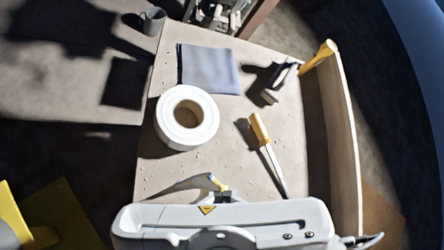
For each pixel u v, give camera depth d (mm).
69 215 1164
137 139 1483
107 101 1490
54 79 1394
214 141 657
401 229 1495
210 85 706
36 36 1425
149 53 1719
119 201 1316
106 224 1241
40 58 1393
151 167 575
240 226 201
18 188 1092
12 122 1193
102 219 1242
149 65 1686
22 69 1316
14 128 1189
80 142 1342
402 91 3154
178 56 705
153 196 389
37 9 1488
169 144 586
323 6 2983
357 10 3522
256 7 1441
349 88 2480
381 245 1354
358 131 2291
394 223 1477
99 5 1708
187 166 608
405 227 2170
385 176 2260
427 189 2649
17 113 1224
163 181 573
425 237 2318
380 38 3507
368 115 2467
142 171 563
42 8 1508
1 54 1270
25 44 1372
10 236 450
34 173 1166
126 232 177
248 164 670
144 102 1581
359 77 2661
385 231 1410
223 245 176
